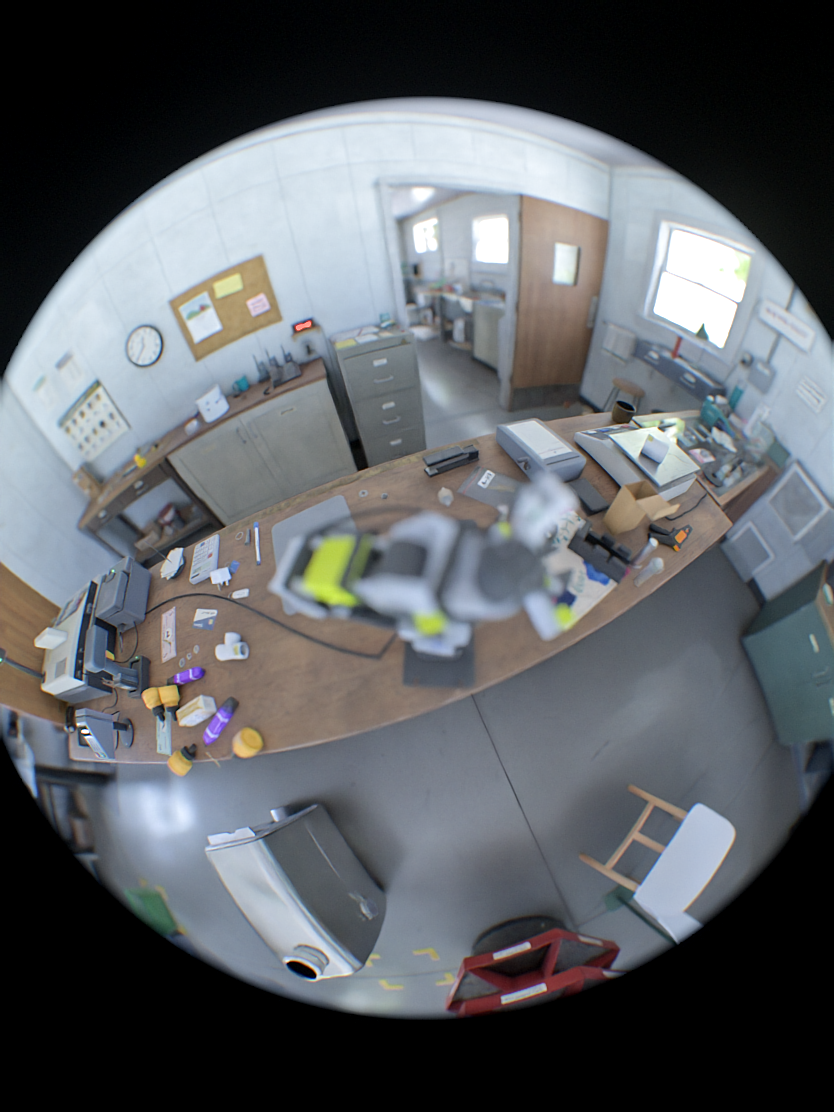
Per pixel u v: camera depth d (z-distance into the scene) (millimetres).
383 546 306
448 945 487
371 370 1389
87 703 414
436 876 767
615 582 525
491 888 699
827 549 502
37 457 613
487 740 1133
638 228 714
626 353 1636
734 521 1107
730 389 955
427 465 698
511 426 741
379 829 924
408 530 284
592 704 1148
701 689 1037
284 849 525
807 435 499
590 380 2267
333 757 1129
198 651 523
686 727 953
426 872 783
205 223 459
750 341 604
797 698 530
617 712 1100
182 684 478
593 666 1249
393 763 1108
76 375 611
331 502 718
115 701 435
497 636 504
